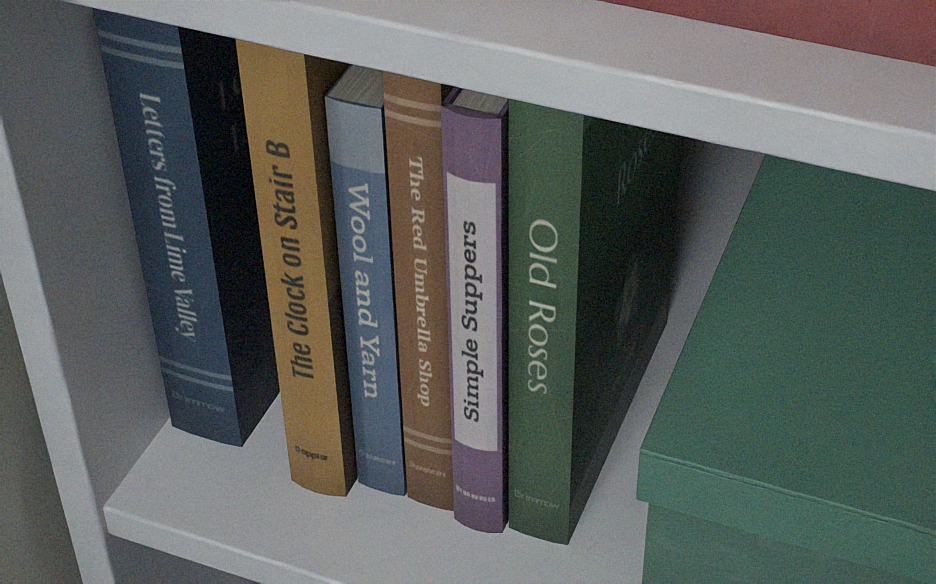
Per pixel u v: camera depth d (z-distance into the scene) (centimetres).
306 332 68.4
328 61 61.6
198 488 75.3
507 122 59.4
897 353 65.7
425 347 67.9
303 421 72.2
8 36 59.4
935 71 48.5
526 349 65.7
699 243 89.1
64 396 69.4
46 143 63.4
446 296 65.7
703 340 66.3
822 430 62.3
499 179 60.2
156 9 54.3
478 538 72.9
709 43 49.8
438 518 73.8
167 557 82.5
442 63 51.1
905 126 46.3
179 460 76.7
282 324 68.8
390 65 51.9
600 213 63.6
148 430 77.3
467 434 69.4
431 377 68.9
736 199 92.1
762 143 48.3
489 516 72.4
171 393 76.8
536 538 72.8
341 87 62.1
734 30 50.4
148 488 75.3
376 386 70.7
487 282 63.5
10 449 72.7
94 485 73.4
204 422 77.0
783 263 70.1
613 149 63.2
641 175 69.4
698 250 88.6
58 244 65.9
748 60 49.1
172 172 67.3
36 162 63.0
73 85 64.3
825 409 63.2
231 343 73.5
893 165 47.0
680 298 85.5
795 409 63.2
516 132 59.1
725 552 64.0
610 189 64.3
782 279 69.3
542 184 60.0
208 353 73.7
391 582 71.0
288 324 68.5
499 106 59.6
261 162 63.3
